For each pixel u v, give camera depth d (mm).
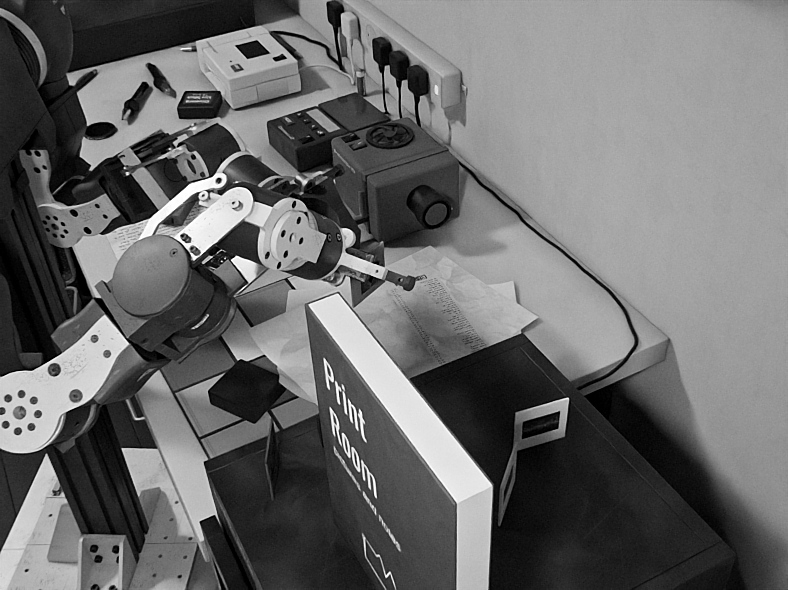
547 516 760
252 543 752
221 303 708
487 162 1396
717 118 927
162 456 1026
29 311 970
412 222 1283
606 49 1050
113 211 1016
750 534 1108
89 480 1136
